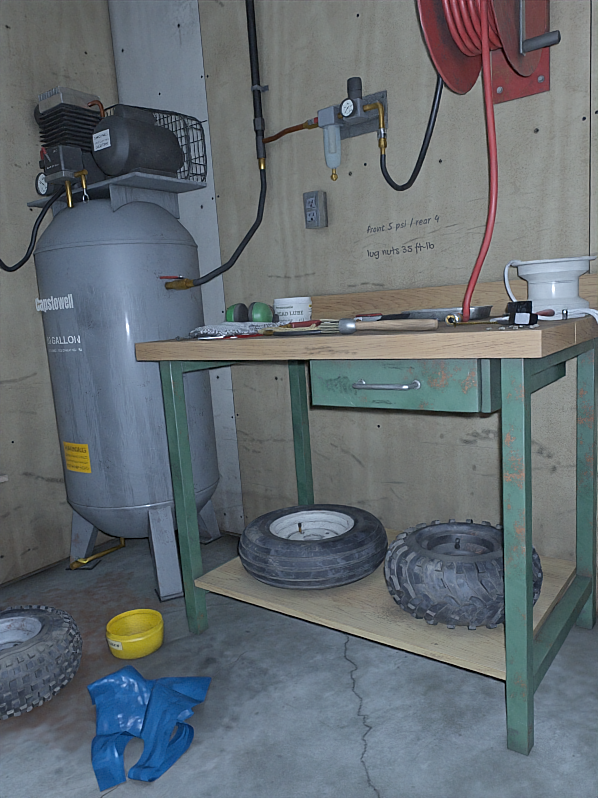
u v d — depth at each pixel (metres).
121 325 1.819
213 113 2.125
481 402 1.152
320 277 1.983
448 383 1.133
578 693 1.341
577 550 1.572
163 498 1.929
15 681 1.350
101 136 1.783
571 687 1.363
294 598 1.524
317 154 1.911
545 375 1.375
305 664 1.522
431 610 1.314
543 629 1.339
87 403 1.864
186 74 2.166
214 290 2.265
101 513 1.929
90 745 1.287
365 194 1.838
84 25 2.258
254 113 1.984
